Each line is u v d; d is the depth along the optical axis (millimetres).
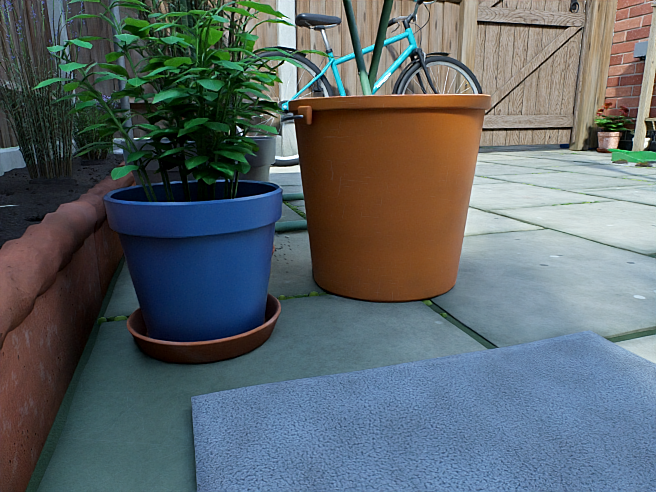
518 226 1040
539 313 567
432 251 588
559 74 3480
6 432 284
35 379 343
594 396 380
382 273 589
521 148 4023
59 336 414
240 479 292
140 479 308
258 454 314
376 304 599
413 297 603
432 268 597
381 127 528
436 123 529
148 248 422
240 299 459
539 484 291
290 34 2774
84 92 448
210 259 427
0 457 273
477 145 590
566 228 1018
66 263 438
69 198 914
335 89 2987
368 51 2615
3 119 1624
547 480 294
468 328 538
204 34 416
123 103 2376
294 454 315
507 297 620
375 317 560
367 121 529
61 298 429
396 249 577
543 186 1676
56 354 400
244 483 288
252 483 288
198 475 296
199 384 419
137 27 484
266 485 287
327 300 615
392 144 533
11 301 293
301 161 625
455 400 375
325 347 487
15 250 358
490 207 1275
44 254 385
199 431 338
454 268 634
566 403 373
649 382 394
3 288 293
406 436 336
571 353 445
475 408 366
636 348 478
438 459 313
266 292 502
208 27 372
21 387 314
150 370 444
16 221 721
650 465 306
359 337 509
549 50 3385
